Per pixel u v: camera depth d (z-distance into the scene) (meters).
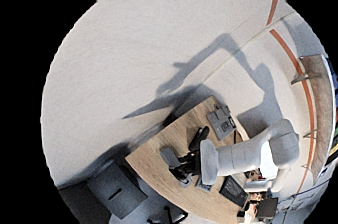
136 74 0.178
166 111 0.812
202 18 0.110
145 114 0.478
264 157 0.475
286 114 0.399
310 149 0.236
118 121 0.287
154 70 0.218
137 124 0.509
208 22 0.130
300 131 0.327
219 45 0.283
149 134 0.981
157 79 0.273
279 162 0.089
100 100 0.134
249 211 0.415
